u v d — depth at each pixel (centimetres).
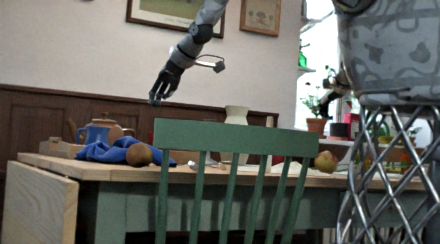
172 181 118.3
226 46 280.6
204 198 127.9
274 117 288.3
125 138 138.4
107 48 249.9
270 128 116.4
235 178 113.6
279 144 118.0
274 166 158.5
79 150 153.5
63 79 240.0
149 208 121.2
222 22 277.5
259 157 284.1
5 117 223.9
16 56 230.6
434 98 94.7
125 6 254.4
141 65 257.9
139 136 252.1
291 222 127.4
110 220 116.0
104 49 249.2
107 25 250.0
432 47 94.2
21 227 147.9
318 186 137.8
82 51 244.3
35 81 234.2
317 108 162.8
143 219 120.5
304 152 124.1
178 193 124.7
